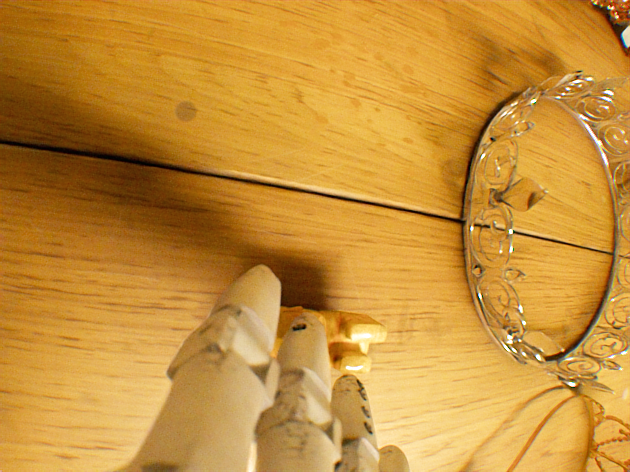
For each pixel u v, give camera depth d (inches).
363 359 5.14
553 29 8.97
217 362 2.29
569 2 9.43
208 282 5.87
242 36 6.11
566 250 8.67
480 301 7.34
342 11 6.73
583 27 9.60
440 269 7.26
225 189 5.99
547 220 8.40
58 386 5.04
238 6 6.10
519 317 6.20
